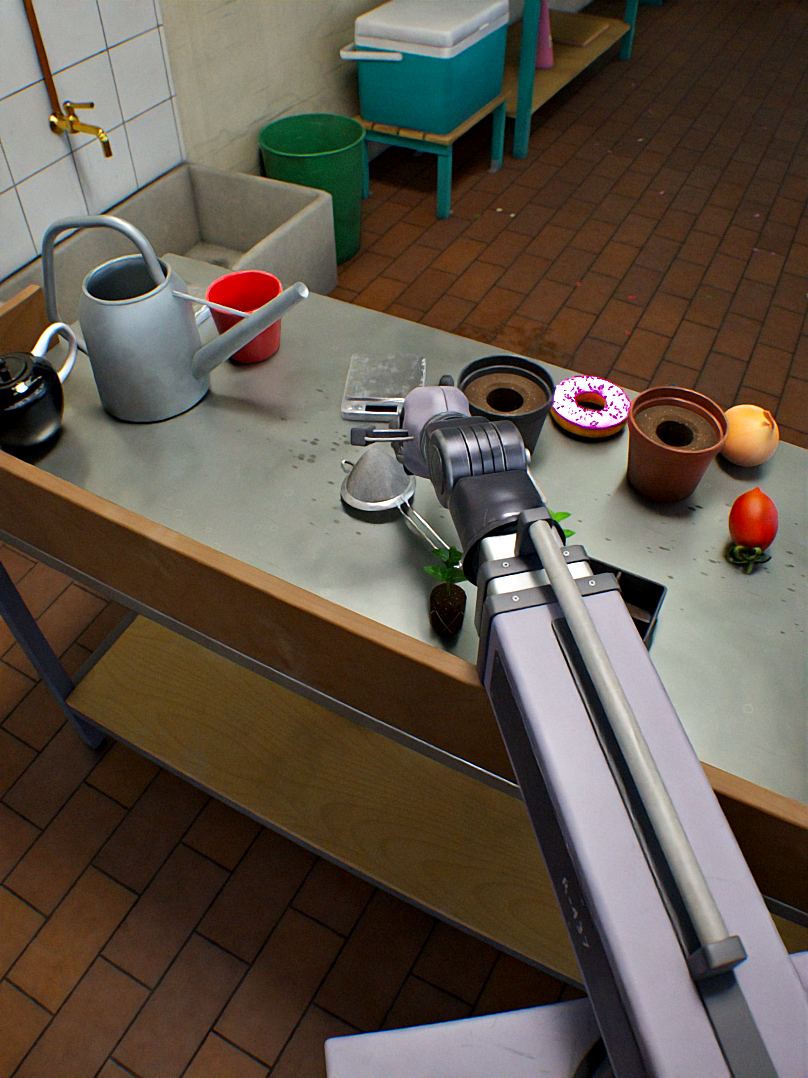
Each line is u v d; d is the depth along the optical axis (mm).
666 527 955
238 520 969
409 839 1304
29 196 1945
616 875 435
